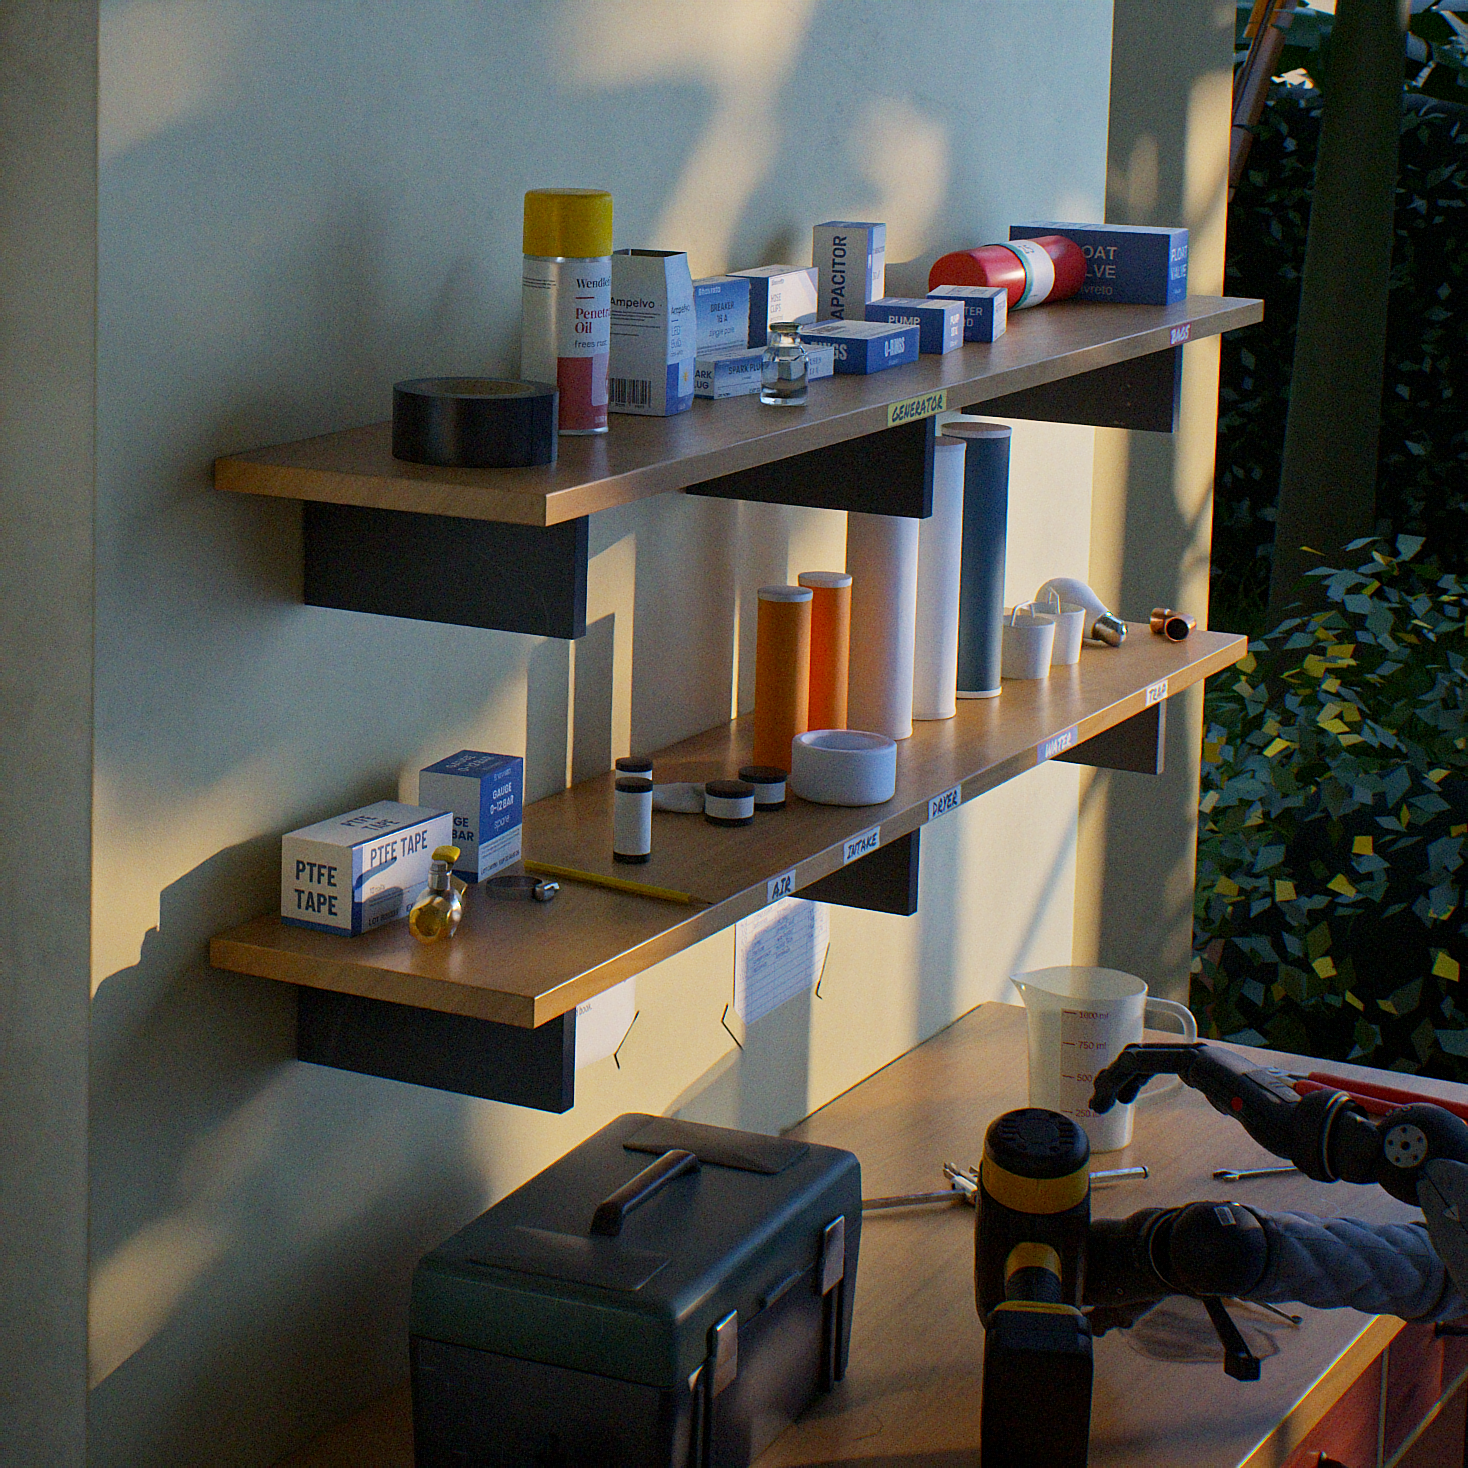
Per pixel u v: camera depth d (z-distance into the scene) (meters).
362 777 2.796
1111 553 4.171
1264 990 6.487
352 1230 2.839
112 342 2.469
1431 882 6.235
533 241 2.704
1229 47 4.376
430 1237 2.946
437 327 2.836
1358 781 6.240
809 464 3.157
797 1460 2.778
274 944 2.608
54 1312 2.553
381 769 2.819
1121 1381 2.935
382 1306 2.889
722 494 3.203
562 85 2.975
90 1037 2.516
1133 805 4.307
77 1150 2.528
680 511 3.223
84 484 2.467
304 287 2.668
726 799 2.953
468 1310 2.661
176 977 2.599
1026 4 3.815
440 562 2.634
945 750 3.232
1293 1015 6.275
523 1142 3.069
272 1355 2.753
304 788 2.725
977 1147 3.480
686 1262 2.682
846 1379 2.931
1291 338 11.200
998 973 3.977
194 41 2.522
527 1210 2.783
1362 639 6.762
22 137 2.464
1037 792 4.033
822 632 3.156
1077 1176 2.853
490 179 2.887
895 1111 3.579
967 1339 3.016
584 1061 3.151
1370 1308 2.859
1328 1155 2.650
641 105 3.096
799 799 3.049
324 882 2.634
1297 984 6.097
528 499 2.454
